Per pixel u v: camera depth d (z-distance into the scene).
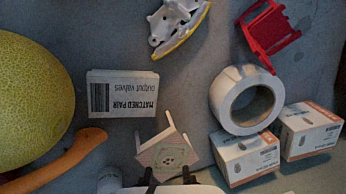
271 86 0.330
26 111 0.179
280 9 0.259
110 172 0.373
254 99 0.393
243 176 0.374
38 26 0.263
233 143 0.376
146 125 0.368
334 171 0.405
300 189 0.386
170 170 0.339
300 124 0.369
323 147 0.392
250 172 0.374
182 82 0.346
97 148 0.365
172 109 0.365
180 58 0.326
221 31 0.322
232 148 0.367
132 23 0.287
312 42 0.371
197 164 0.442
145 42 0.302
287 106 0.420
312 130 0.361
